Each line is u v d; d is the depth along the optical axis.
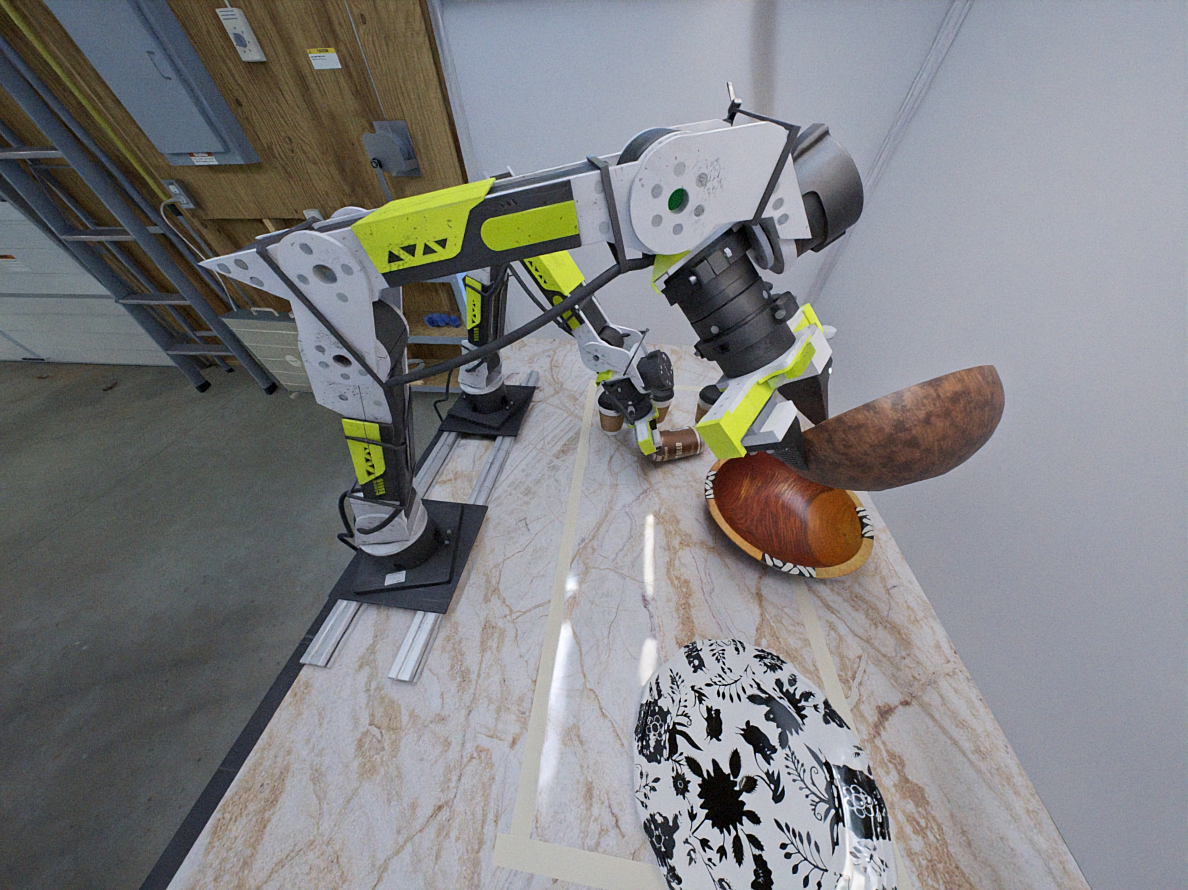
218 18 1.142
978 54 0.484
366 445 0.296
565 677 0.431
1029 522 0.377
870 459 0.227
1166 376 0.290
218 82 1.264
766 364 0.236
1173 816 0.268
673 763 0.367
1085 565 0.329
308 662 0.426
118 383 2.276
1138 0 0.327
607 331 0.514
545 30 0.586
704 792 0.351
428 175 1.429
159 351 2.290
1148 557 0.291
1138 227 0.314
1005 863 0.319
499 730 0.395
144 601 1.236
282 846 0.336
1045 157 0.392
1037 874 0.314
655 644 0.455
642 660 0.442
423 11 1.151
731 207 0.181
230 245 1.813
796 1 0.530
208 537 1.420
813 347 0.241
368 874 0.322
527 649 0.454
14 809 0.867
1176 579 0.276
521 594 0.506
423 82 1.215
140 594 1.255
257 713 0.414
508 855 0.329
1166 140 0.302
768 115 0.629
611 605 0.492
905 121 0.600
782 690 0.408
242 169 1.473
